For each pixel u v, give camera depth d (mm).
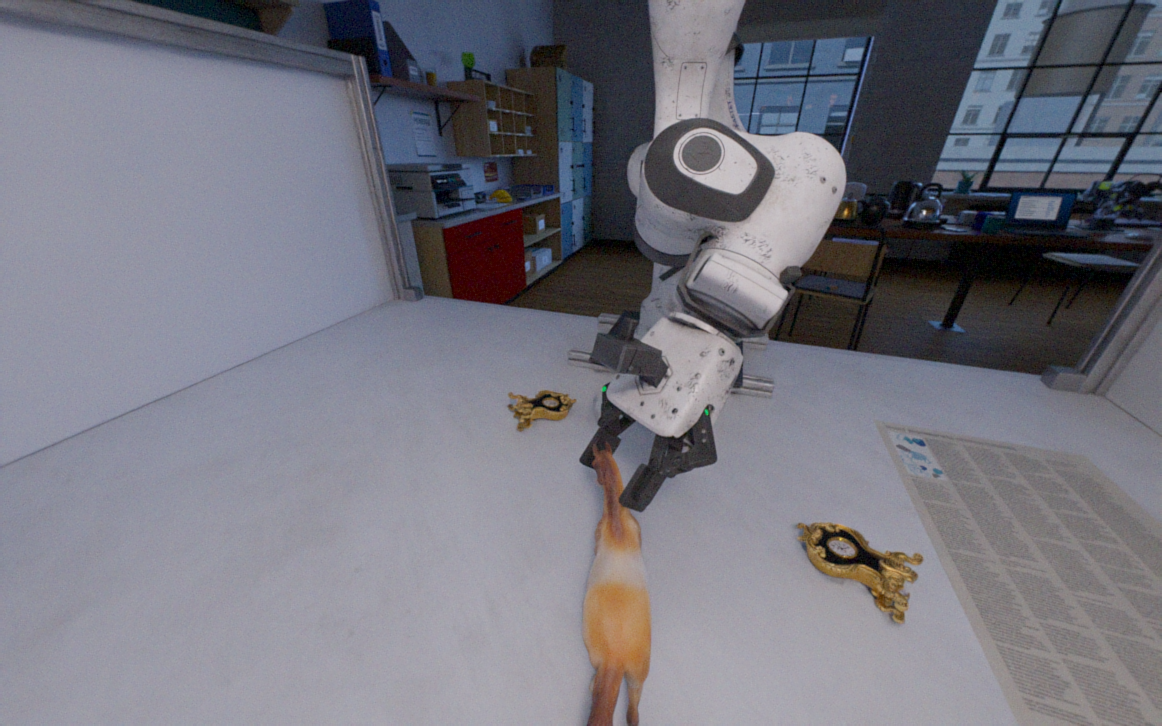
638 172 747
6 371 574
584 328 1042
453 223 2466
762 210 346
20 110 551
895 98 4066
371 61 2114
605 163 5130
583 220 5043
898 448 628
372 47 2086
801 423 685
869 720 329
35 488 547
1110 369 744
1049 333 2995
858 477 572
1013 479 570
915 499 536
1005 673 358
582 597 418
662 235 413
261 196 847
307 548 467
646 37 4435
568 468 586
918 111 4052
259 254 861
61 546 468
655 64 452
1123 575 442
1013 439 649
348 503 526
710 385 336
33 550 463
